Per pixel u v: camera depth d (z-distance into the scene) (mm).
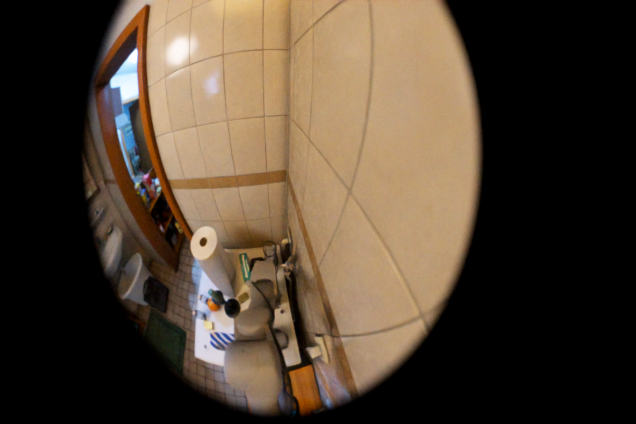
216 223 598
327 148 190
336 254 158
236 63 352
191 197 504
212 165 469
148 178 745
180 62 285
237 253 607
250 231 667
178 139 389
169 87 303
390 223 69
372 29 66
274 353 56
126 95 686
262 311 135
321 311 184
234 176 510
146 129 292
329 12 123
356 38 90
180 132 382
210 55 317
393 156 71
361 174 114
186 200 503
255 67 372
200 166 457
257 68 375
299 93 309
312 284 258
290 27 321
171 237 1008
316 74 201
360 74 99
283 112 453
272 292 224
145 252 641
